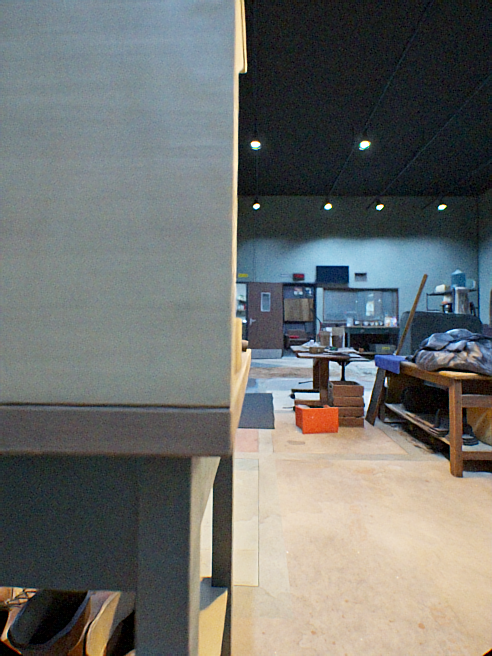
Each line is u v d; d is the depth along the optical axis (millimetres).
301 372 5273
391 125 5107
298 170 6609
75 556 271
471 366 1644
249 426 2440
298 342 10404
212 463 448
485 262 7504
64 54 232
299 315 11242
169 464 262
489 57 3808
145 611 259
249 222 7878
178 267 226
